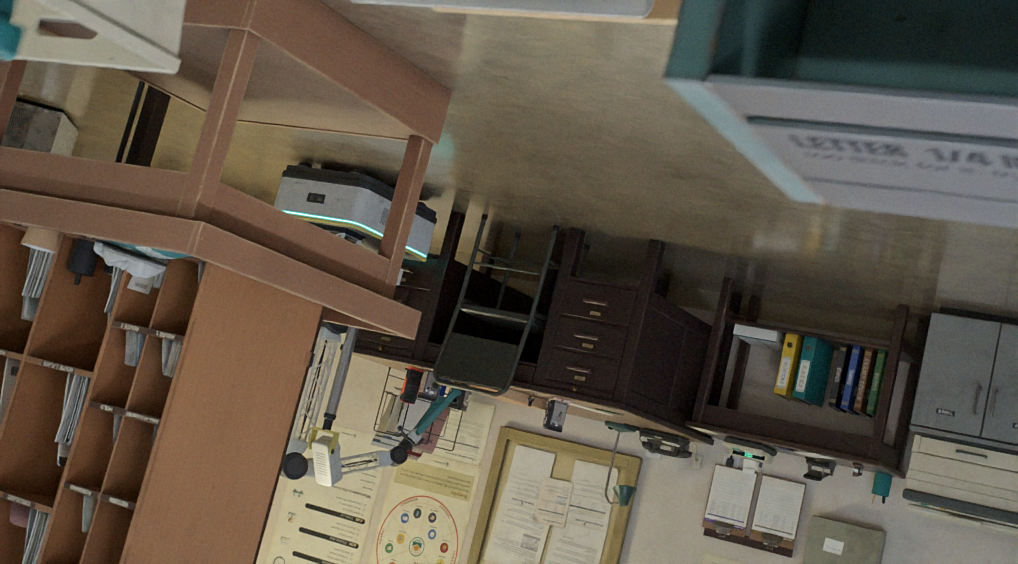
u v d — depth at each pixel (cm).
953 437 618.5
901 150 74.9
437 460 803.7
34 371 437.0
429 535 792.8
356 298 440.7
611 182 557.8
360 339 714.0
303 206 660.1
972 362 621.7
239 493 431.2
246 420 429.9
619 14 88.4
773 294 714.4
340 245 443.6
